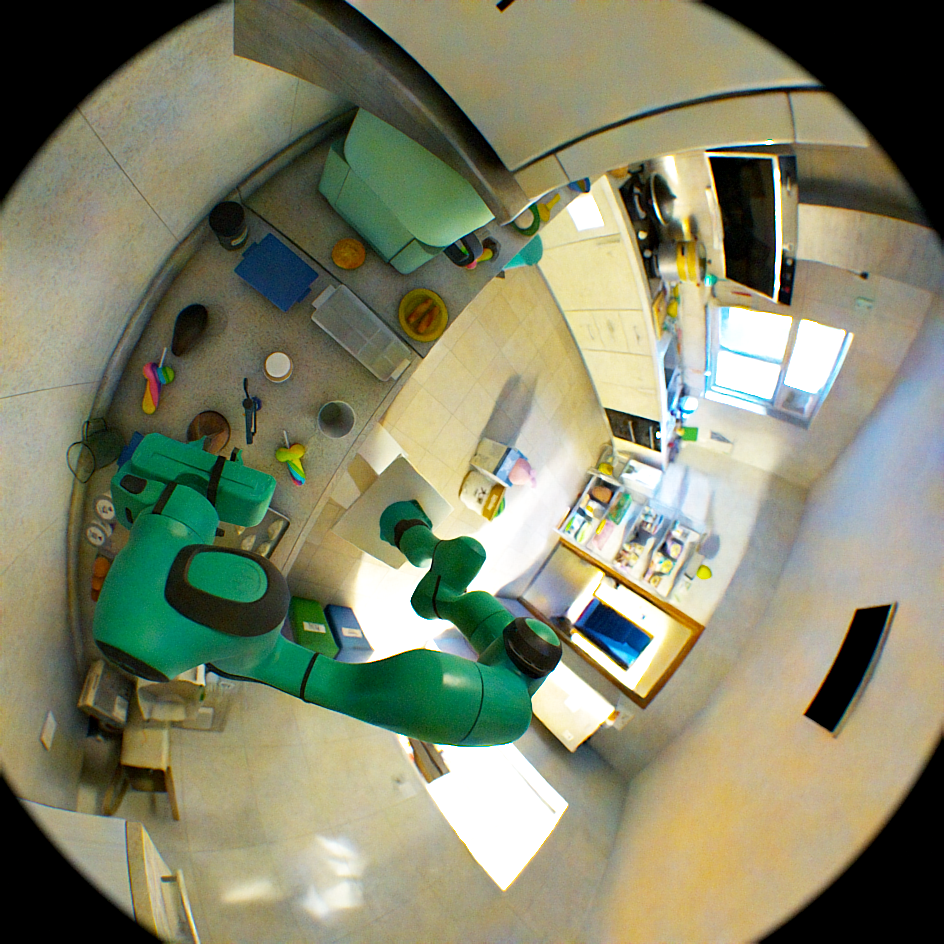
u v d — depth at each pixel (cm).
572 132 8.2
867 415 60.9
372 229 39.0
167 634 11.2
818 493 127.0
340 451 62.8
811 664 56.1
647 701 190.5
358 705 22.4
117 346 21.5
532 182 13.9
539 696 209.2
